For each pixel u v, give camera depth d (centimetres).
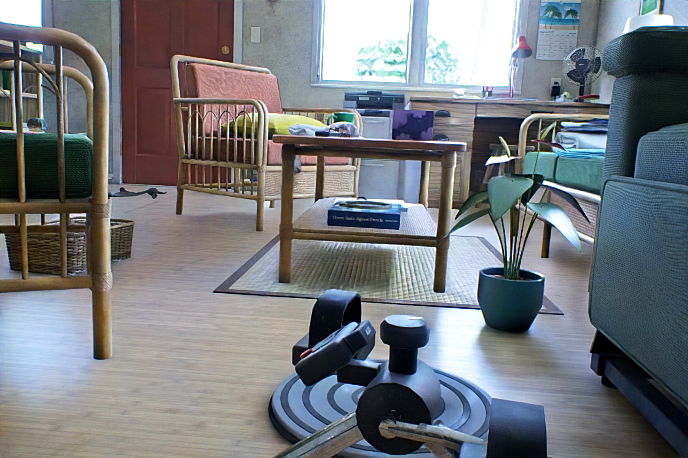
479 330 141.4
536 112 384.9
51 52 468.7
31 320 134.3
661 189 79.7
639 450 87.7
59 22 466.1
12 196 108.0
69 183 110.6
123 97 470.9
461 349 127.7
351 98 412.1
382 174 412.3
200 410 94.2
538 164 258.0
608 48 106.6
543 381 112.1
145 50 464.2
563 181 221.7
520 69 442.0
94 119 105.6
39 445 81.7
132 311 144.3
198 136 312.2
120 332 128.9
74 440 83.5
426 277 193.1
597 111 385.4
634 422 96.7
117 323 134.8
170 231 263.6
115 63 465.7
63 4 463.8
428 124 170.4
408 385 46.9
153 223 284.5
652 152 91.2
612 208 94.1
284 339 129.1
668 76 99.7
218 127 289.5
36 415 90.2
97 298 111.1
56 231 167.9
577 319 154.3
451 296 170.3
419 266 209.9
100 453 80.4
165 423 89.5
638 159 96.4
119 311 143.8
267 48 456.0
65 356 114.0
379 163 411.4
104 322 112.2
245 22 454.4
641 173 94.6
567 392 107.5
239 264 202.3
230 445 84.0
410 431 45.0
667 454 86.9
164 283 172.4
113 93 469.4
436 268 173.0
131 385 102.3
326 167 301.6
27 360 111.2
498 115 390.9
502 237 289.0
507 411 36.7
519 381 111.6
